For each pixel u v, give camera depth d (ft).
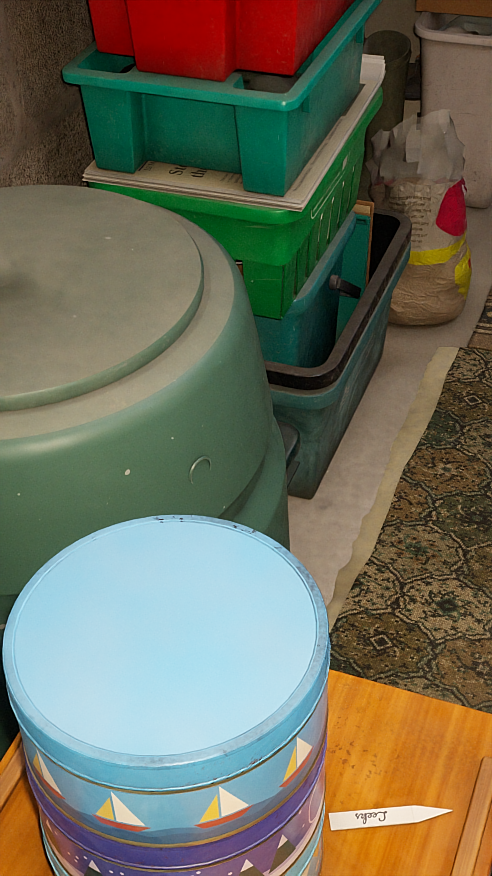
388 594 6.458
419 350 8.185
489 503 6.970
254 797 2.418
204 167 5.882
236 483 4.093
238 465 4.081
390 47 9.253
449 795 3.161
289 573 2.629
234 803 2.394
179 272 4.074
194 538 2.723
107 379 3.679
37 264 4.144
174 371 3.764
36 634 2.522
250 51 5.390
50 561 2.682
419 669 6.061
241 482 4.122
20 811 3.173
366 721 3.352
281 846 2.614
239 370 4.000
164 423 3.716
